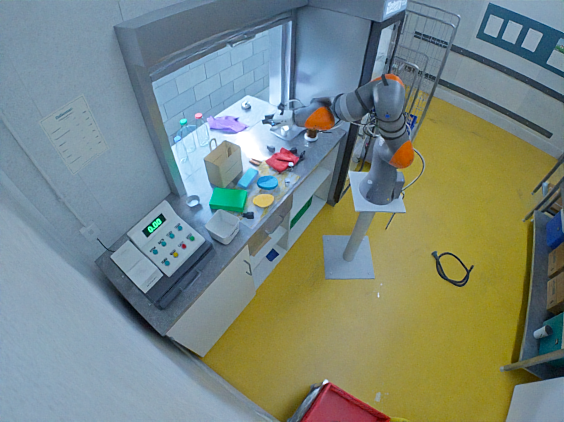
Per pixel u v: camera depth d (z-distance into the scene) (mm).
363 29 1452
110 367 423
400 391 1727
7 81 647
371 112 1215
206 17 1023
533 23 2652
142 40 855
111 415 272
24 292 349
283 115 1431
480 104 3948
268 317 2115
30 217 860
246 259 1603
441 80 4122
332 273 2343
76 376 286
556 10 2357
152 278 1144
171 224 1316
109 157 1164
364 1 1327
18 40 614
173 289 1180
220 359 1898
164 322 1163
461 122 3910
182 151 1880
